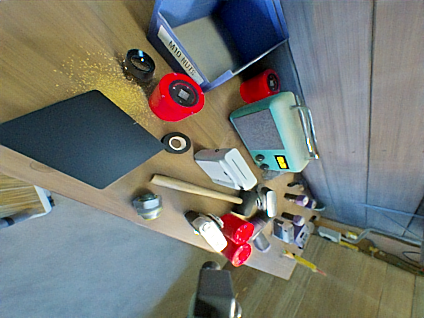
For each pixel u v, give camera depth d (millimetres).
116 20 222
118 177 221
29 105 184
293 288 1347
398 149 404
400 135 373
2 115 173
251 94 379
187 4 230
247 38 335
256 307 1363
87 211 909
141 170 276
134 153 229
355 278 1215
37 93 186
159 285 1303
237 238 363
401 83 294
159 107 238
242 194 427
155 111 261
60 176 211
